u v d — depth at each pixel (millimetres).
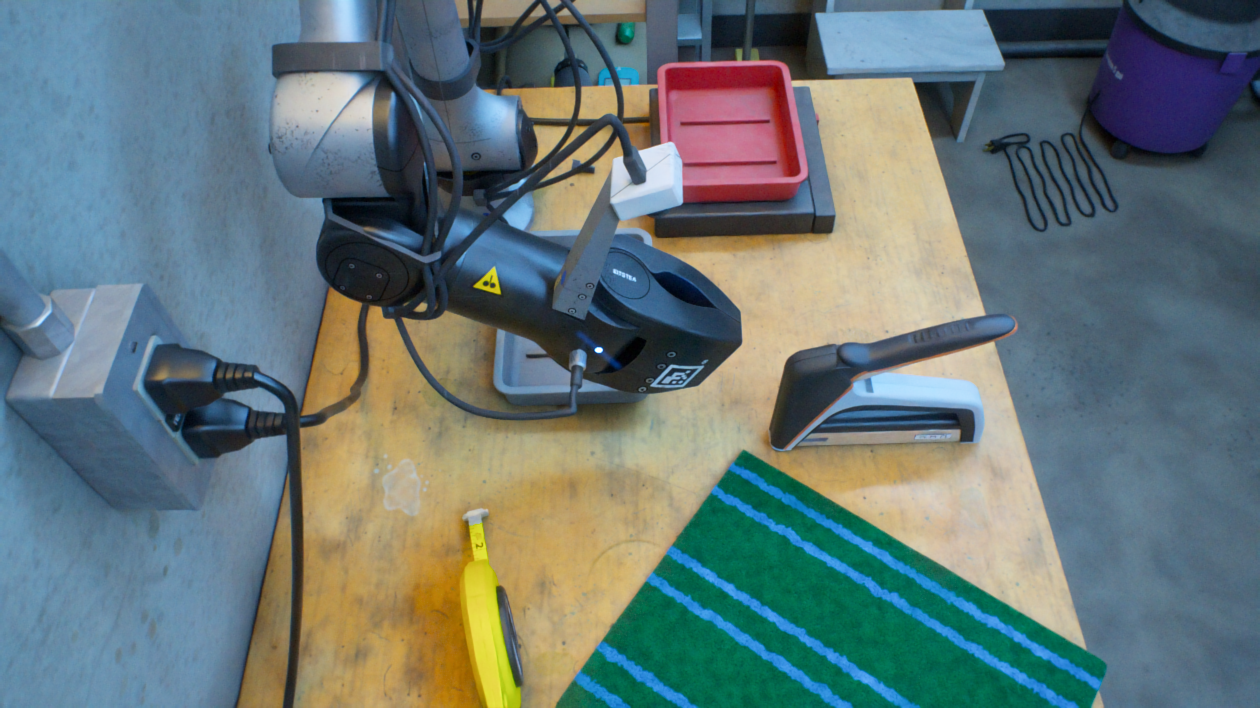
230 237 664
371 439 768
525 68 1614
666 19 1019
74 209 477
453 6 695
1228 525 1679
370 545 712
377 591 690
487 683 556
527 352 809
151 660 538
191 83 610
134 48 539
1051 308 1983
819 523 713
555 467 750
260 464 704
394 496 737
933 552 702
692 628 666
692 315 615
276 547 712
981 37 2141
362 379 781
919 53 2107
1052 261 2062
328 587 692
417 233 552
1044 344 1927
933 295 850
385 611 681
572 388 595
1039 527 713
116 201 517
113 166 515
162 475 470
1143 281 2024
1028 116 2352
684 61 2501
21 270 434
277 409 741
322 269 549
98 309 446
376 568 701
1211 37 1944
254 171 709
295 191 509
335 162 492
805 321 834
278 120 486
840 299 849
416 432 771
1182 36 1958
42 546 443
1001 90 2414
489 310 580
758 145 924
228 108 665
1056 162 2250
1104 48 2467
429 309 560
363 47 485
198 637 596
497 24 1021
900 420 737
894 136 979
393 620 677
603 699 638
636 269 610
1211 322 1955
